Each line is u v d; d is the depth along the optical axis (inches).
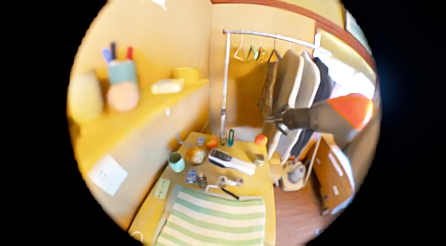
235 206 10.54
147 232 4.60
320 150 34.78
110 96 4.02
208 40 30.66
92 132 2.74
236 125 45.94
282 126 20.21
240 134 47.84
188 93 10.27
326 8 15.36
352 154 2.86
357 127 4.48
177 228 6.76
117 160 7.22
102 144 2.47
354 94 5.11
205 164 17.31
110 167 5.98
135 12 6.03
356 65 20.76
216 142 19.93
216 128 48.92
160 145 15.59
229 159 16.23
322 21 18.93
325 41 23.01
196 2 17.08
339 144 6.74
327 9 15.39
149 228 5.37
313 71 13.78
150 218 6.90
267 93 21.67
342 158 24.11
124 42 6.63
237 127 46.34
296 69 14.93
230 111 43.33
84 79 2.17
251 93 38.16
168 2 9.94
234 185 13.90
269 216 8.92
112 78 4.90
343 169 18.04
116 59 4.63
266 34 19.33
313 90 14.25
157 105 6.37
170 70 16.02
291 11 21.67
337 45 21.52
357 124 4.48
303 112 10.27
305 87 17.70
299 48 27.20
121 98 4.39
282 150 25.15
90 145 2.05
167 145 17.66
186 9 14.90
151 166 13.10
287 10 21.96
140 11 6.59
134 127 4.34
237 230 7.39
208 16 25.86
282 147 25.00
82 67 2.69
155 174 13.86
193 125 29.64
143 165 11.40
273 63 18.99
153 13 8.59
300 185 31.69
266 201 11.15
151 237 4.11
